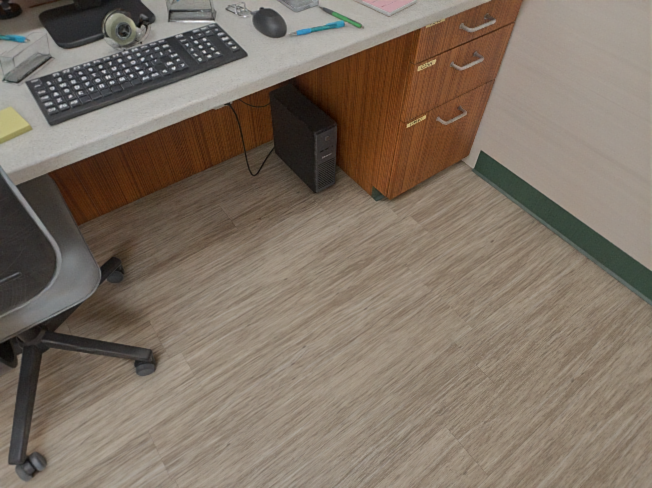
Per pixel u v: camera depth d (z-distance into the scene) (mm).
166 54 906
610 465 1147
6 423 1188
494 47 1381
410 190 1738
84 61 916
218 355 1313
